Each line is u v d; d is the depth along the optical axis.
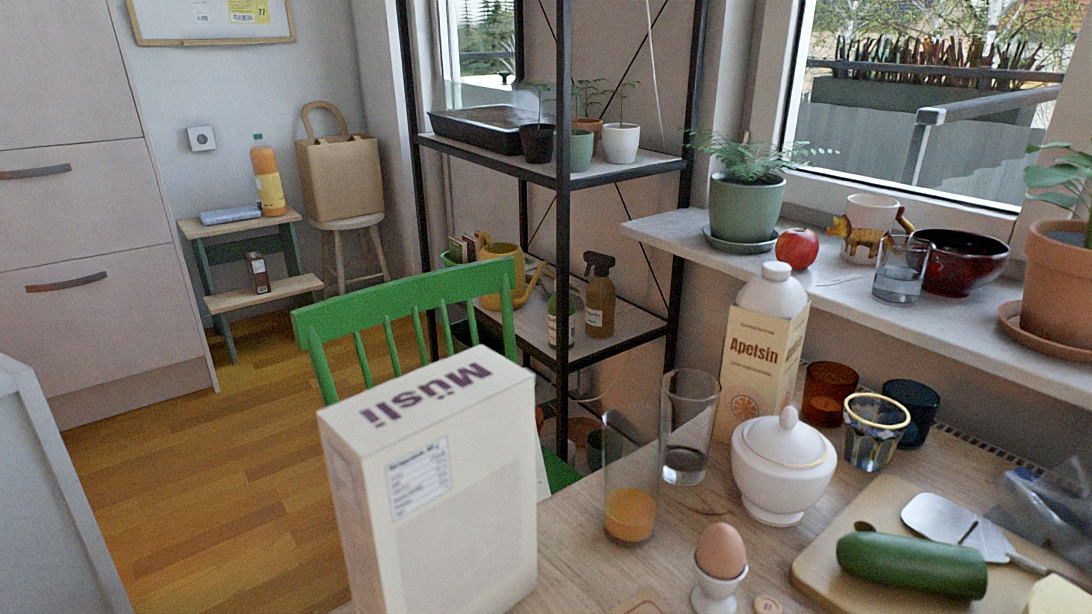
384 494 0.428
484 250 1.536
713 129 1.296
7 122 1.661
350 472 0.431
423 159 2.663
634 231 1.245
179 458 1.916
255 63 2.490
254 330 2.692
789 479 0.618
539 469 0.964
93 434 2.027
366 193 2.670
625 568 0.619
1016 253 0.975
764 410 0.747
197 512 1.708
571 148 1.184
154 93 2.325
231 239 2.659
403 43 1.512
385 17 2.391
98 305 1.928
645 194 1.504
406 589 0.473
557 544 0.647
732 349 0.746
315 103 2.671
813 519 0.678
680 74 1.326
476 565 0.522
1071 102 0.875
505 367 0.507
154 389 2.167
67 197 1.791
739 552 0.537
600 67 1.516
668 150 1.409
